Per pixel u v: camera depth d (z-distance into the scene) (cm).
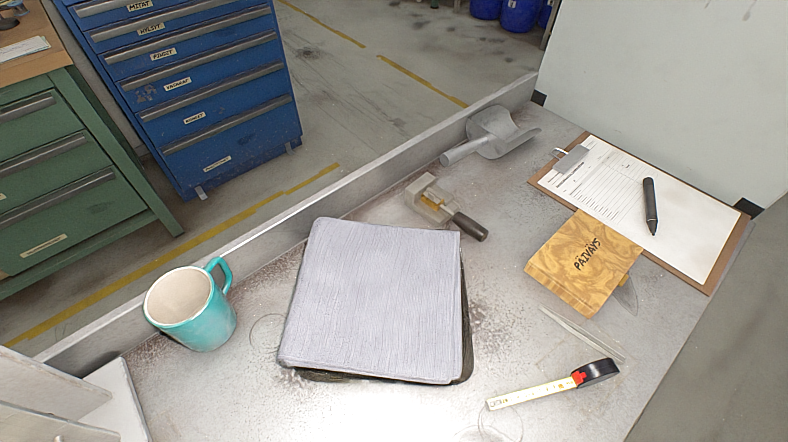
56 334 135.3
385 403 43.3
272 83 164.5
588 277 50.9
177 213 173.9
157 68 129.6
